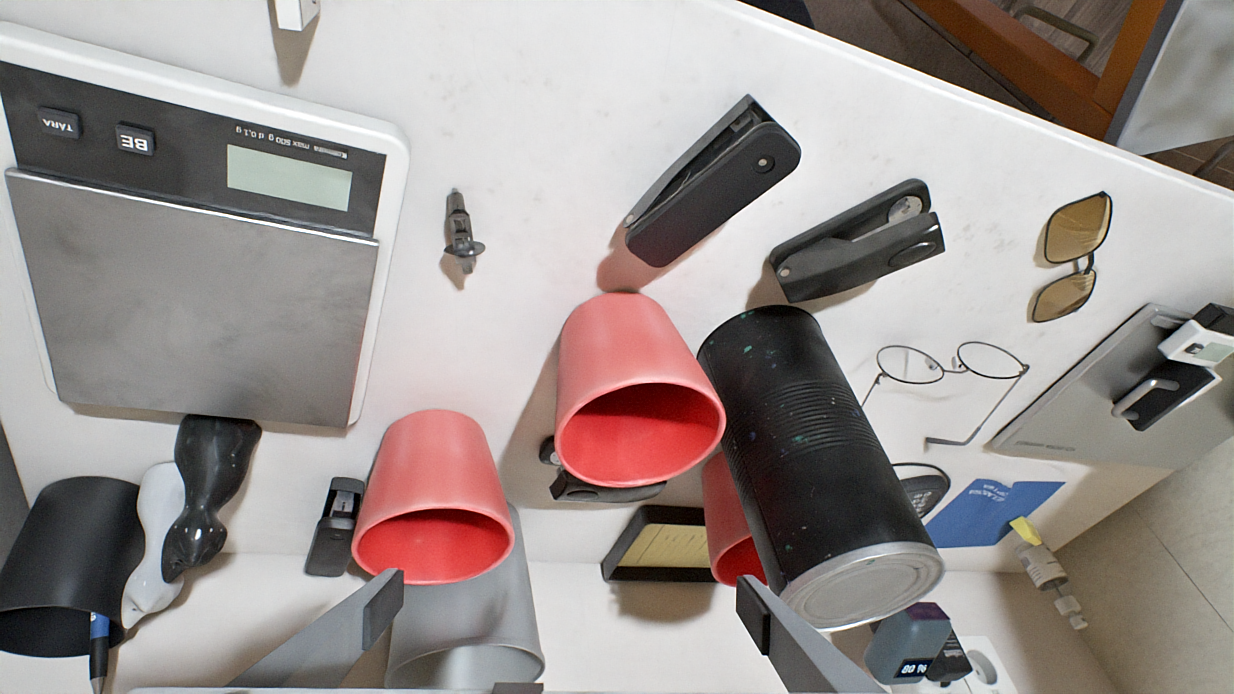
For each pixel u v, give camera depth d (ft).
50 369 1.336
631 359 1.330
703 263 1.526
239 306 1.285
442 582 1.691
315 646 0.470
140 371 1.353
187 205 1.134
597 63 1.167
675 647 2.327
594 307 1.497
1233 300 1.984
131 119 1.033
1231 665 2.616
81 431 1.553
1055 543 3.061
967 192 1.516
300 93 1.115
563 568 2.380
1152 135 1.712
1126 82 1.660
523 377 1.683
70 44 0.981
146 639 1.779
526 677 1.902
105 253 1.161
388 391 1.635
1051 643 3.008
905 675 2.241
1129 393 2.136
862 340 1.813
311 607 1.983
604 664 2.192
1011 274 1.733
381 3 1.043
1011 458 2.423
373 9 1.047
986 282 1.738
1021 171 1.501
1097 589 3.077
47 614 1.636
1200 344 1.890
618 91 1.209
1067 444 2.334
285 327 1.339
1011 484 2.568
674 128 1.279
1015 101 2.198
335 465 1.795
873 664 2.273
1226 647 2.636
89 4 0.980
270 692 0.303
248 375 1.409
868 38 2.905
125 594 1.483
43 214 1.095
